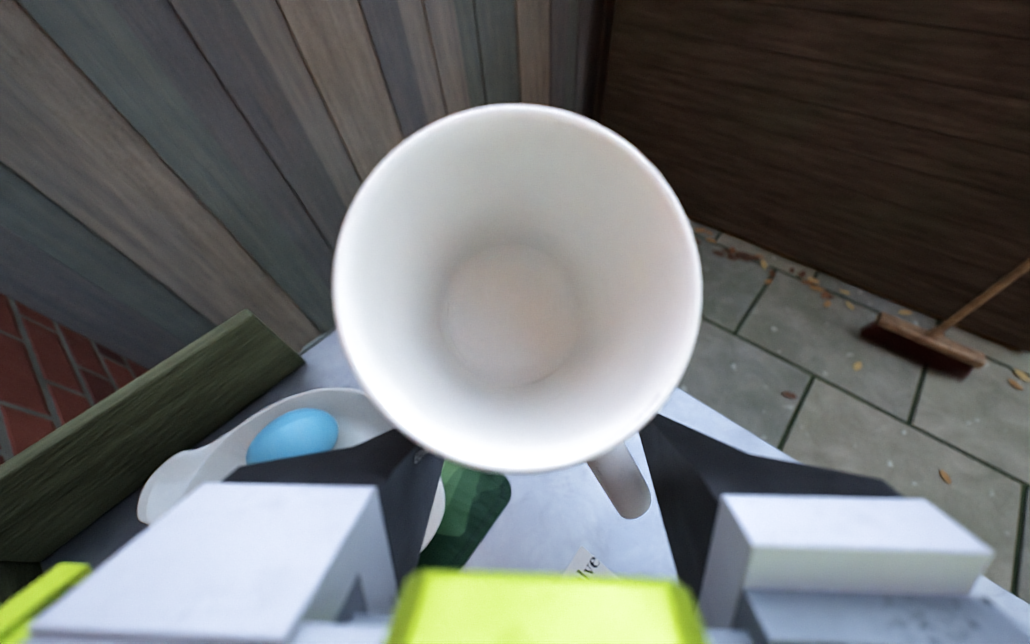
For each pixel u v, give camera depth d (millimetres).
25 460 288
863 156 1256
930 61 1029
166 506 320
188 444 384
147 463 361
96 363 763
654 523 327
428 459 105
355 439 380
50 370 624
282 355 415
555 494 345
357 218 73
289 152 965
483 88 1343
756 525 62
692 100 1489
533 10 1323
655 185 78
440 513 298
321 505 68
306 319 1279
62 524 331
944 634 55
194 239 913
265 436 326
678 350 78
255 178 945
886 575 59
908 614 57
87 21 629
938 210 1220
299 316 1252
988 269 1234
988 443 1158
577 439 80
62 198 710
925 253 1317
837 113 1227
